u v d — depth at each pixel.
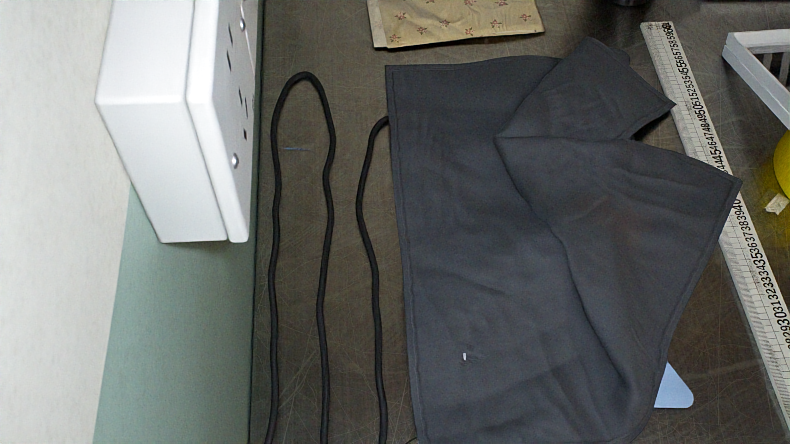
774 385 0.531
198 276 0.369
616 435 0.504
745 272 0.576
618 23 0.725
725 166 0.630
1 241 0.164
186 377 0.334
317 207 0.603
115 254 0.241
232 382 0.457
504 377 0.529
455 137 0.642
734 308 0.565
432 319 0.537
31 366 0.176
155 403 0.281
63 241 0.198
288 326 0.547
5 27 0.170
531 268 0.550
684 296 0.568
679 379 0.530
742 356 0.545
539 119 0.624
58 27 0.202
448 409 0.510
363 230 0.586
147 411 0.270
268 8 0.722
